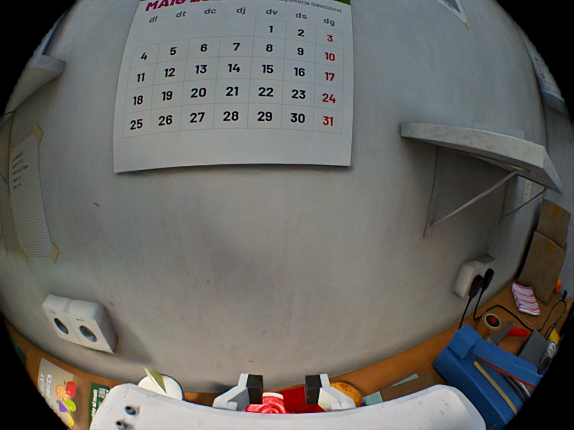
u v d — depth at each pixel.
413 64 0.277
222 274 0.315
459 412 0.054
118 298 0.286
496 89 0.336
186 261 0.296
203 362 0.365
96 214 0.242
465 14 0.245
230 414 0.083
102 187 0.234
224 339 0.355
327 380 0.125
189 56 0.208
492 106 0.347
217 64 0.221
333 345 0.424
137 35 0.173
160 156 0.240
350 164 0.308
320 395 0.117
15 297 0.195
